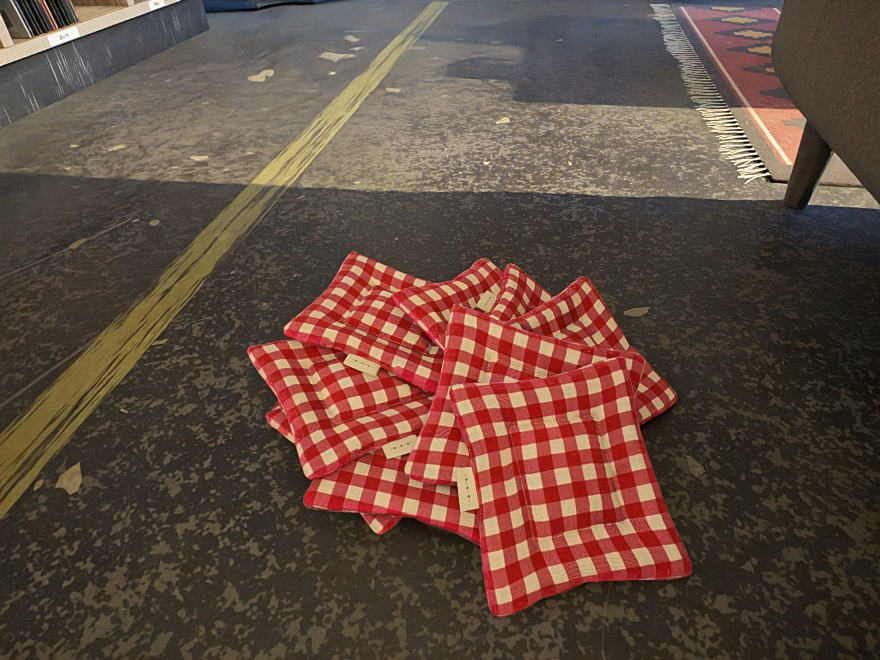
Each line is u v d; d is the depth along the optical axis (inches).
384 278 20.40
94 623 13.95
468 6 71.12
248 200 31.30
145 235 28.54
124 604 14.29
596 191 31.36
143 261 26.67
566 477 14.65
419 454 15.07
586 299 19.39
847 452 17.49
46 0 41.90
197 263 26.45
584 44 55.79
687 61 50.49
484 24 63.28
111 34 49.90
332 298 18.78
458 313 16.44
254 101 44.29
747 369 20.37
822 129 21.10
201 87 47.32
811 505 16.10
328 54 54.66
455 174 33.39
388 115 41.31
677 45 54.48
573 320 18.97
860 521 15.68
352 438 15.51
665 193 31.03
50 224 29.61
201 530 15.84
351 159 35.34
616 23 62.48
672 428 18.34
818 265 25.38
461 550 15.24
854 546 15.13
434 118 40.65
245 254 26.98
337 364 17.42
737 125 38.24
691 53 52.58
